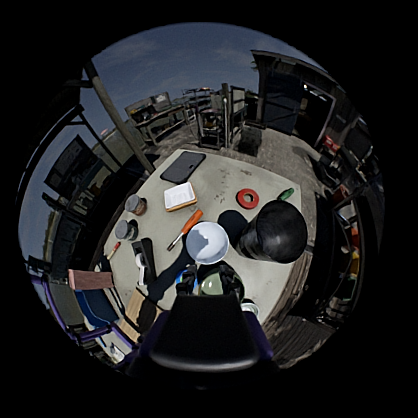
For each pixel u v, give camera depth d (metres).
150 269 0.263
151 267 0.271
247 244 0.161
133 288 0.257
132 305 0.210
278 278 0.207
